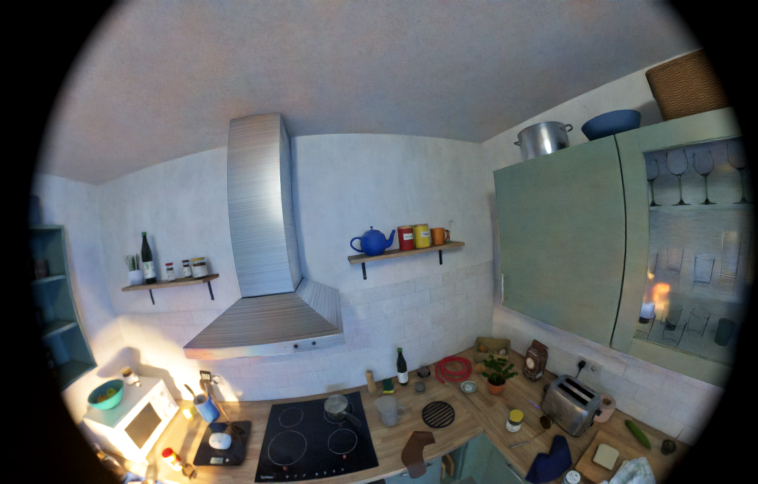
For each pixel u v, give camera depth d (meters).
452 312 1.258
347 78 0.558
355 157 1.026
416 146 1.137
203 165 0.755
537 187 0.659
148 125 0.371
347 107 0.746
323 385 0.999
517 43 0.376
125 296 0.563
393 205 1.105
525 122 0.904
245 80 0.428
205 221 0.780
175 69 0.251
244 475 0.373
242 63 0.357
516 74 0.526
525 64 0.462
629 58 0.242
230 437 0.532
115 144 0.322
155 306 0.657
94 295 0.382
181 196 0.719
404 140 1.111
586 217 0.480
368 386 1.002
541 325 0.959
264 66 0.402
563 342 0.799
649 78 0.185
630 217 0.335
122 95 0.190
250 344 0.471
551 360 0.861
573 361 0.718
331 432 0.706
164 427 0.402
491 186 1.292
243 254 0.649
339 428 0.735
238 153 0.620
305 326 0.568
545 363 0.826
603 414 0.402
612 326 0.384
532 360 0.854
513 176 0.766
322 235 0.991
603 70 0.356
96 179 0.388
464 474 0.715
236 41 0.277
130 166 0.510
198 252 0.770
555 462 0.335
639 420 0.277
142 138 0.407
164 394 0.517
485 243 1.332
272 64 0.406
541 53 0.390
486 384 0.934
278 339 0.507
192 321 0.744
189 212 0.743
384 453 0.594
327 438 0.667
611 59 0.290
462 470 0.703
